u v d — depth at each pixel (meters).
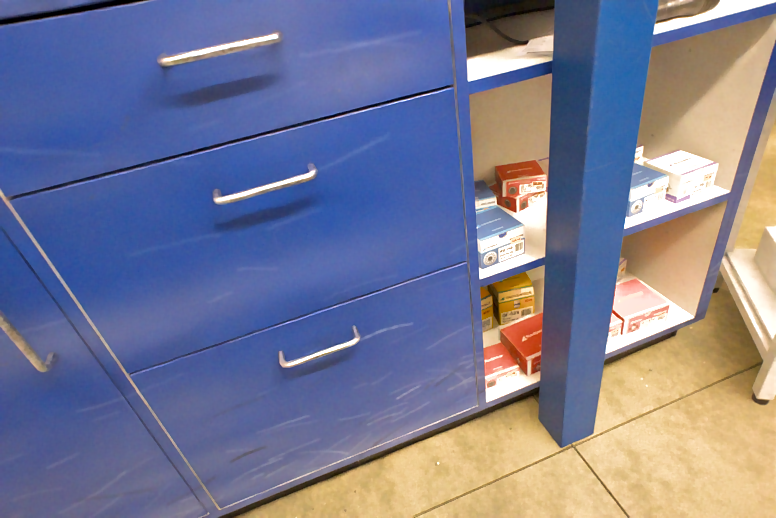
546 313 0.901
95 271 0.597
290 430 0.857
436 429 1.101
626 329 1.105
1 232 0.540
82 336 0.634
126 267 0.608
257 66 0.543
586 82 0.603
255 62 0.540
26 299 0.586
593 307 0.820
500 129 1.055
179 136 0.552
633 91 0.620
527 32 0.861
